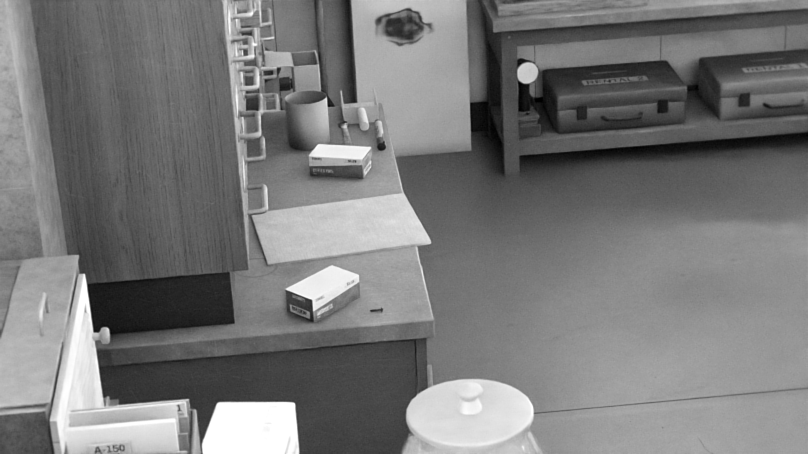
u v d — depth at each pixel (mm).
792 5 4751
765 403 3687
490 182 4902
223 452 1404
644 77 5022
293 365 2539
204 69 2358
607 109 4936
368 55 4975
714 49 5244
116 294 2498
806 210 4613
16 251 2145
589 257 4407
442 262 4423
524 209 4712
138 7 2311
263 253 2766
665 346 3946
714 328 4015
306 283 2564
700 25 4792
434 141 5112
